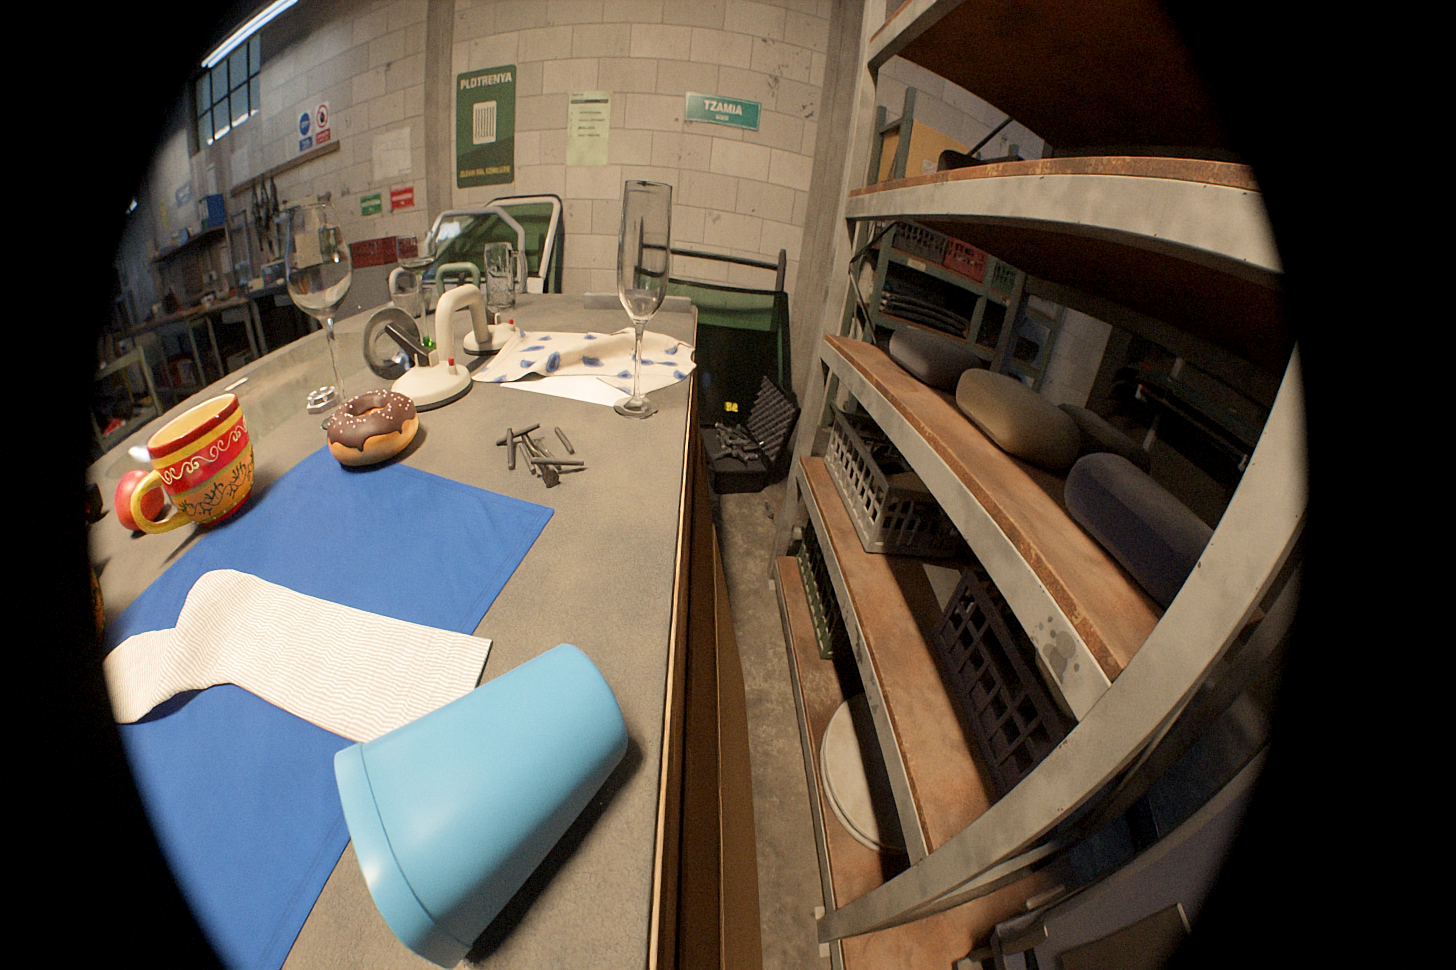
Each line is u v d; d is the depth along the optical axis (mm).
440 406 398
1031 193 303
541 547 250
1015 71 518
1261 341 186
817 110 1874
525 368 518
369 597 187
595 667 136
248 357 2026
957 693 570
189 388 1911
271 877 67
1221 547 116
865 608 741
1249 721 697
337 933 67
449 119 1832
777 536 1429
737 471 1892
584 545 258
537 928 96
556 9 1574
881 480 827
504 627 196
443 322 429
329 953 61
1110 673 205
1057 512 394
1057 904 310
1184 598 143
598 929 100
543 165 2043
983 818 308
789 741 998
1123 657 202
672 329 804
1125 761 175
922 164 1643
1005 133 1753
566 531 267
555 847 120
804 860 746
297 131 1622
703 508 686
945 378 740
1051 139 685
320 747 115
